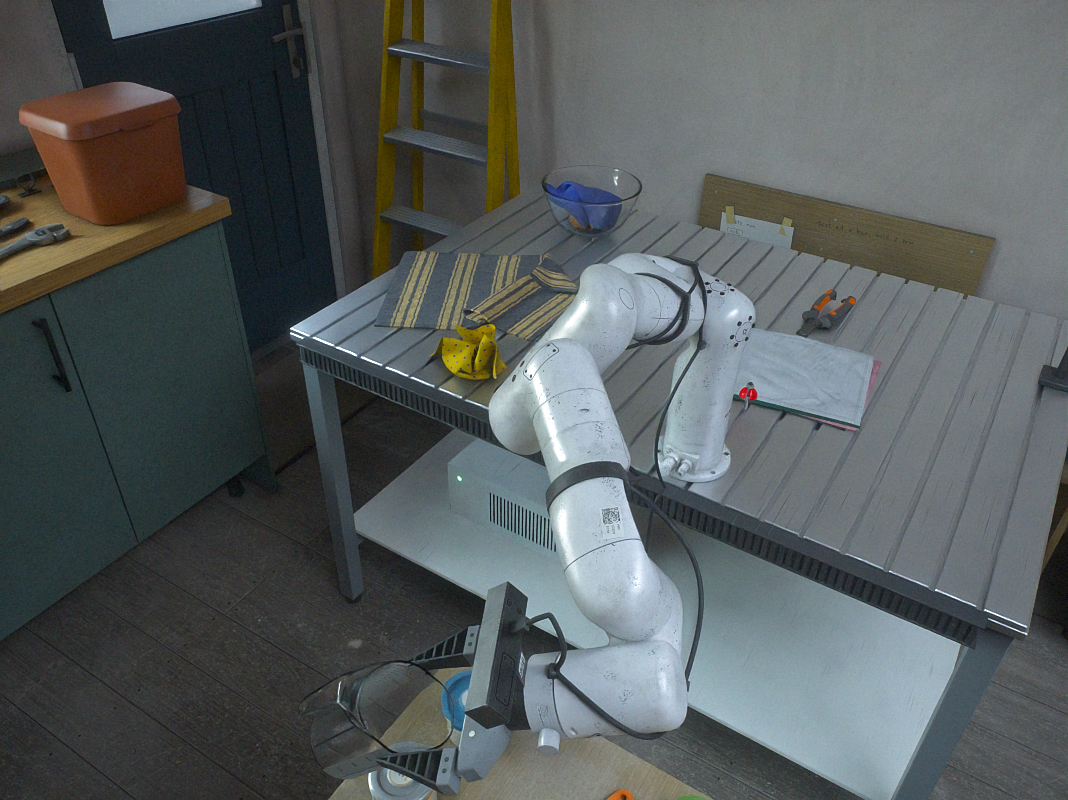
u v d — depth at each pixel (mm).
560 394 867
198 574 2234
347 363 1604
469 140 2826
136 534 2094
